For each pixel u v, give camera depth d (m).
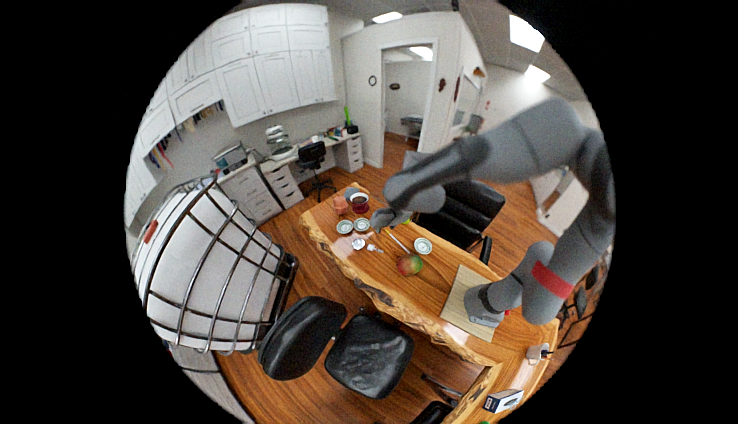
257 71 0.805
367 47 1.244
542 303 0.125
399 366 0.473
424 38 0.800
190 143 0.786
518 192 2.150
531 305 0.148
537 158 0.103
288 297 1.086
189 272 0.304
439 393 0.353
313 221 0.787
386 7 0.781
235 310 0.525
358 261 0.609
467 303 0.418
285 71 1.021
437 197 0.315
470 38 0.732
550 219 1.355
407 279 0.542
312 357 0.358
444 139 1.730
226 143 1.196
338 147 2.391
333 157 2.728
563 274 0.102
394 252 0.636
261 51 0.668
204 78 0.412
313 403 0.435
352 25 1.182
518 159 0.125
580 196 0.714
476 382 0.213
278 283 1.004
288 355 0.264
